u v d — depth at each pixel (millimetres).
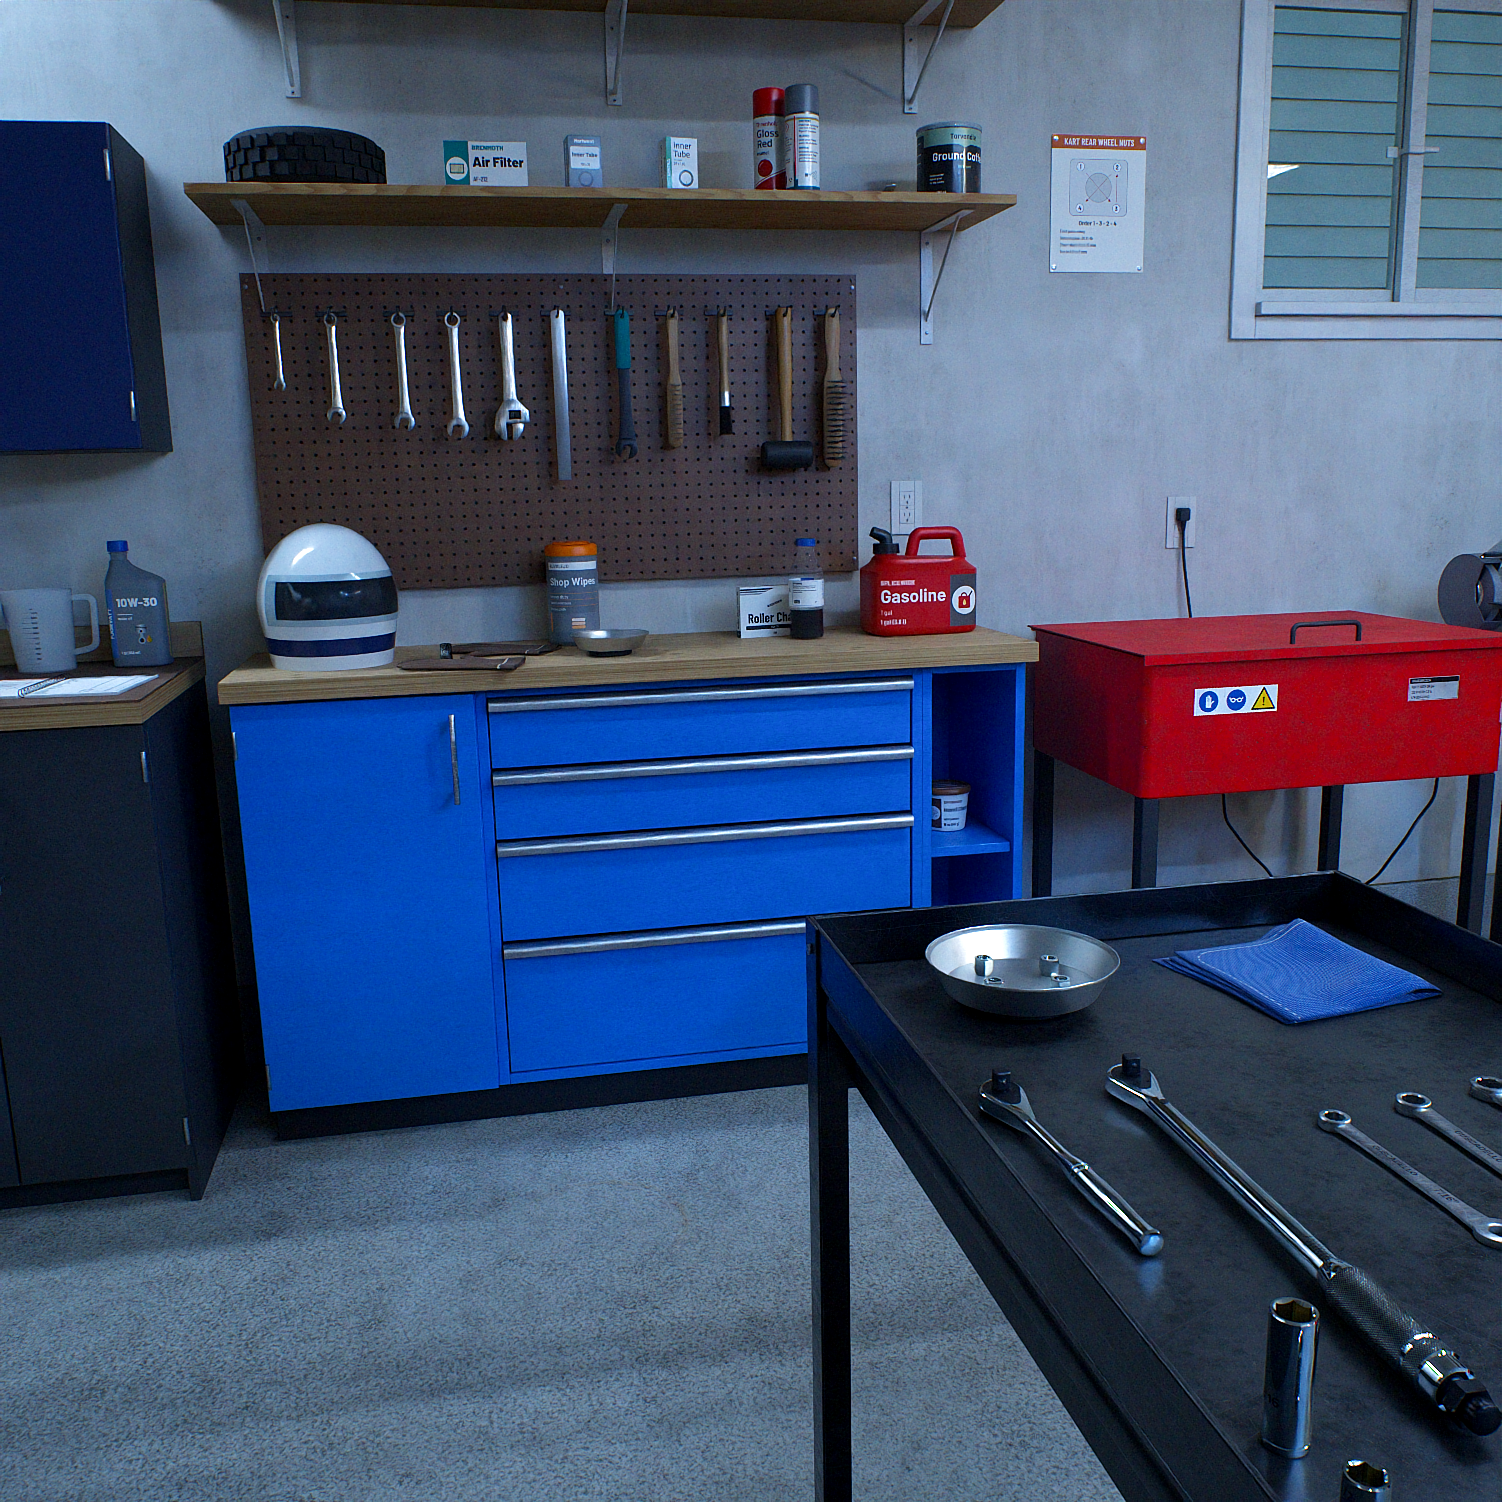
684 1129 2656
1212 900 1246
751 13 2718
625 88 2726
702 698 2570
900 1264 2185
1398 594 3285
